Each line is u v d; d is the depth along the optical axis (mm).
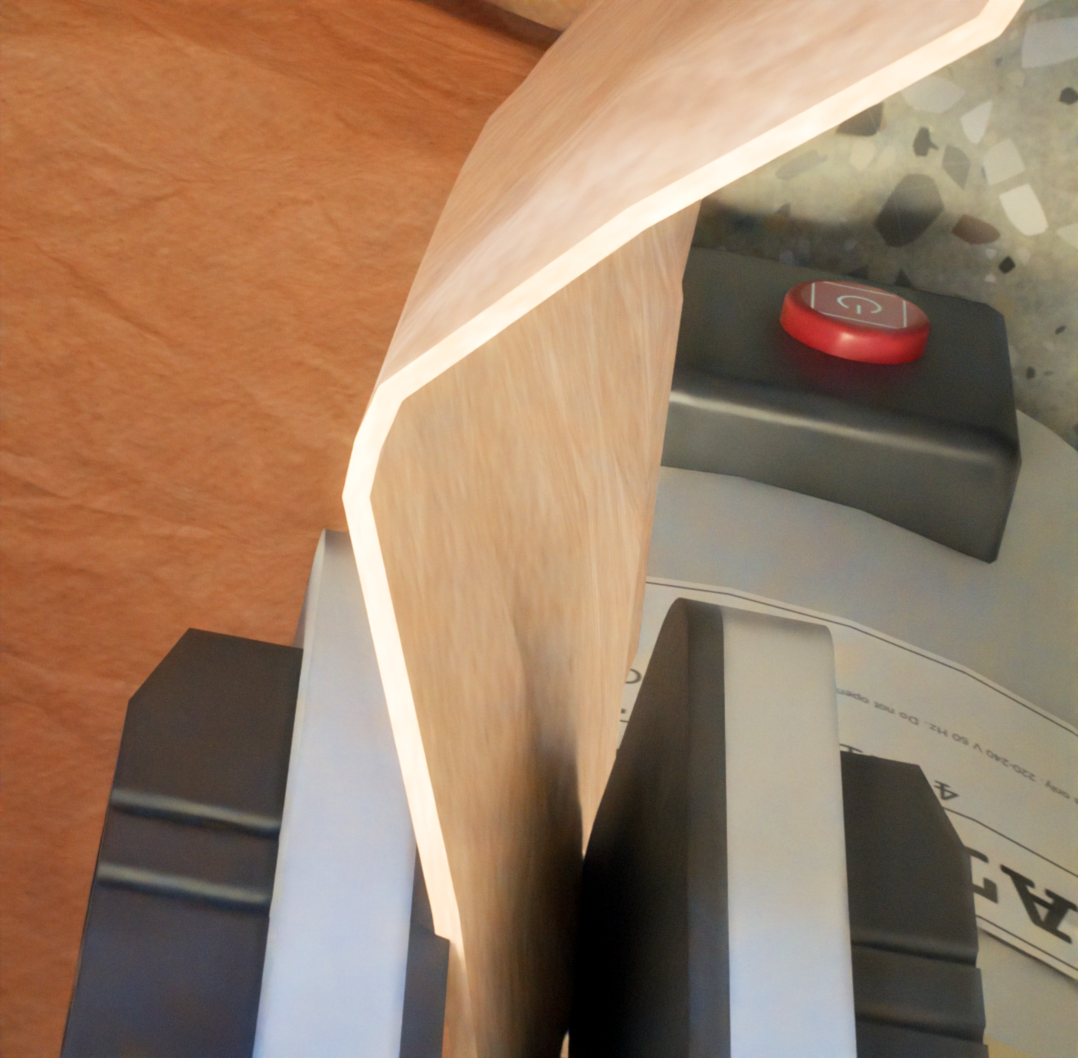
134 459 313
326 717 130
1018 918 329
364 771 128
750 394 405
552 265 112
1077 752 374
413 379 116
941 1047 130
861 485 408
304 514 314
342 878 124
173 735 133
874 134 467
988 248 472
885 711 359
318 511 314
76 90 372
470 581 131
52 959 231
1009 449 405
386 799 127
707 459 408
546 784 147
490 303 113
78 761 261
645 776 142
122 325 334
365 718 130
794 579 385
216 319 341
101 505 303
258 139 381
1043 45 459
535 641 147
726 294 434
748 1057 122
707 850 129
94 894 125
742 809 131
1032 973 321
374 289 354
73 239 347
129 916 125
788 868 129
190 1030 122
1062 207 468
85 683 275
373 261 361
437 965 121
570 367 168
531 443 150
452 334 114
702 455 408
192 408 322
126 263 347
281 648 138
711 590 375
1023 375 479
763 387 407
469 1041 123
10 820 250
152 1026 121
